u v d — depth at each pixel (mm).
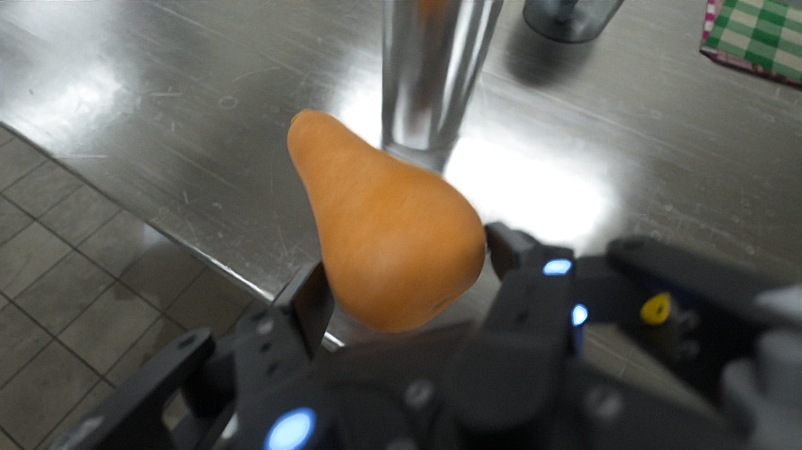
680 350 71
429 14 171
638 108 304
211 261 211
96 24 320
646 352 77
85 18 324
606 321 83
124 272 1022
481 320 202
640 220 244
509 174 258
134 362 903
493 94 302
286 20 340
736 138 291
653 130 291
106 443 59
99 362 899
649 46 353
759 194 262
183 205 229
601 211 246
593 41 352
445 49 187
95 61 295
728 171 272
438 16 171
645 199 253
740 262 231
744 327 51
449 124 243
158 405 70
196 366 82
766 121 305
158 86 284
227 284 1021
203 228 221
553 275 66
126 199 229
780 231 246
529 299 60
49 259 1029
